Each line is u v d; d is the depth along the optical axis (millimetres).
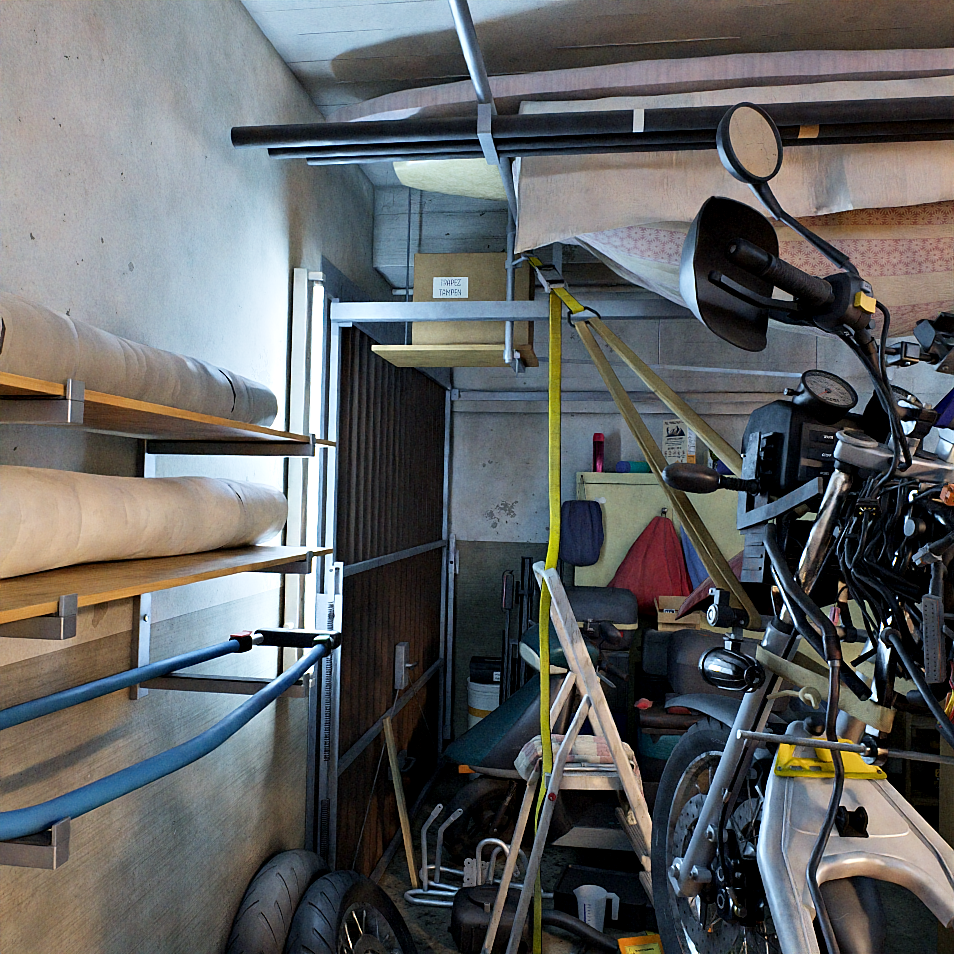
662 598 4203
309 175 2605
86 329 1163
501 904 2723
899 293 2069
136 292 1651
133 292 1640
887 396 1235
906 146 1883
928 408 1307
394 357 2990
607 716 2382
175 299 1802
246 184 2148
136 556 1341
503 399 4965
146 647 1684
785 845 1345
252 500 1670
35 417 885
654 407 4911
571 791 3729
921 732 4684
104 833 1581
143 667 1594
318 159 2022
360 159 2010
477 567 5080
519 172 2097
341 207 2929
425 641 4534
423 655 4515
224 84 2013
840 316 1176
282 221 2394
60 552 1085
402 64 2388
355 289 3104
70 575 1131
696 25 2157
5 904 1317
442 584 4917
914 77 2019
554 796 2390
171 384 1365
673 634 3749
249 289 2179
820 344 4781
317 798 2820
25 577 1094
